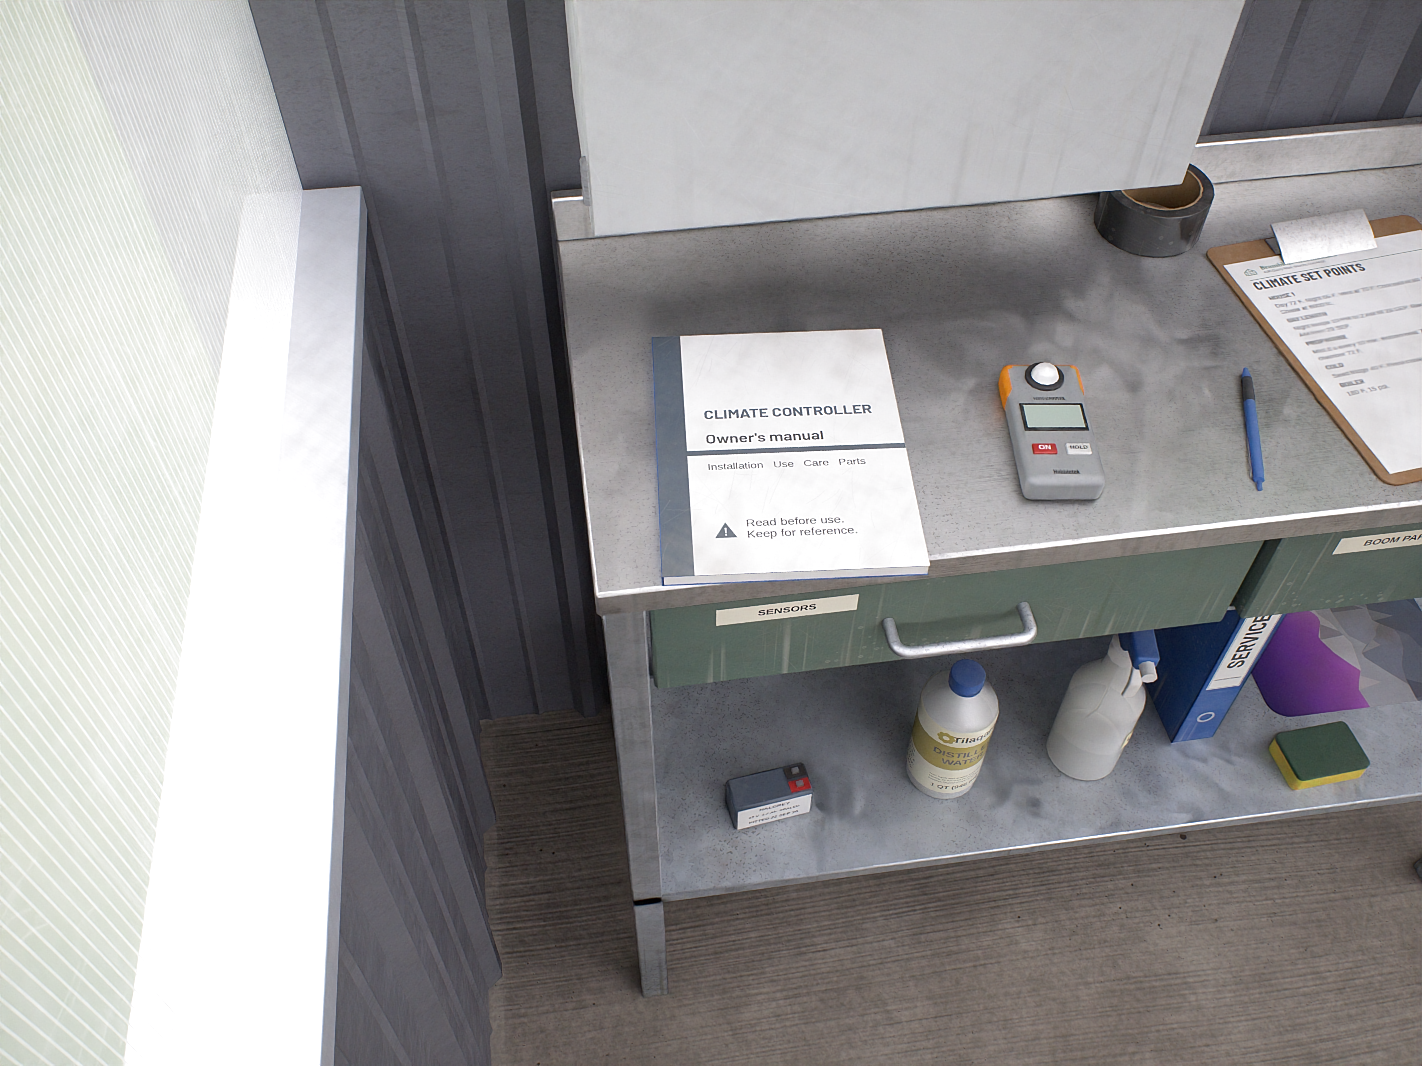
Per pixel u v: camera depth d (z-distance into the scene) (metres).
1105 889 1.833
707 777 1.585
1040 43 0.968
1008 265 1.259
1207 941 1.787
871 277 1.247
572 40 1.001
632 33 0.914
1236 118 1.332
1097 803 1.566
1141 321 1.208
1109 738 1.502
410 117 1.194
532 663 1.902
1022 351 1.182
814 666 1.150
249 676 0.850
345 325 1.095
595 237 1.283
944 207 1.317
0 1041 0.472
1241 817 1.557
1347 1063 1.686
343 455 1.001
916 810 1.558
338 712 0.856
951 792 1.549
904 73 0.970
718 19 0.915
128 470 0.666
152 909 0.634
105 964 0.571
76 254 0.629
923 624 1.123
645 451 1.100
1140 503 1.066
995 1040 1.700
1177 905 1.819
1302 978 1.755
